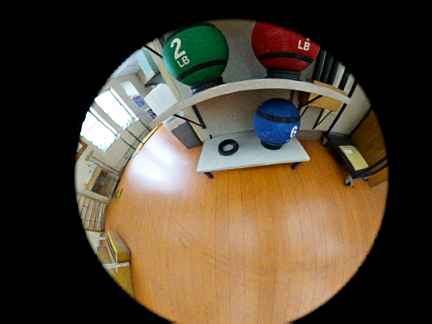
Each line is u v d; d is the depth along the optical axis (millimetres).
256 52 80
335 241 177
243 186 448
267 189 411
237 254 291
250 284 202
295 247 245
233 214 388
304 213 305
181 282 224
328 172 352
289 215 324
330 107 187
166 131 1411
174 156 762
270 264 237
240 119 422
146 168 860
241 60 155
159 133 1581
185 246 340
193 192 497
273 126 233
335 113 250
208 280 233
